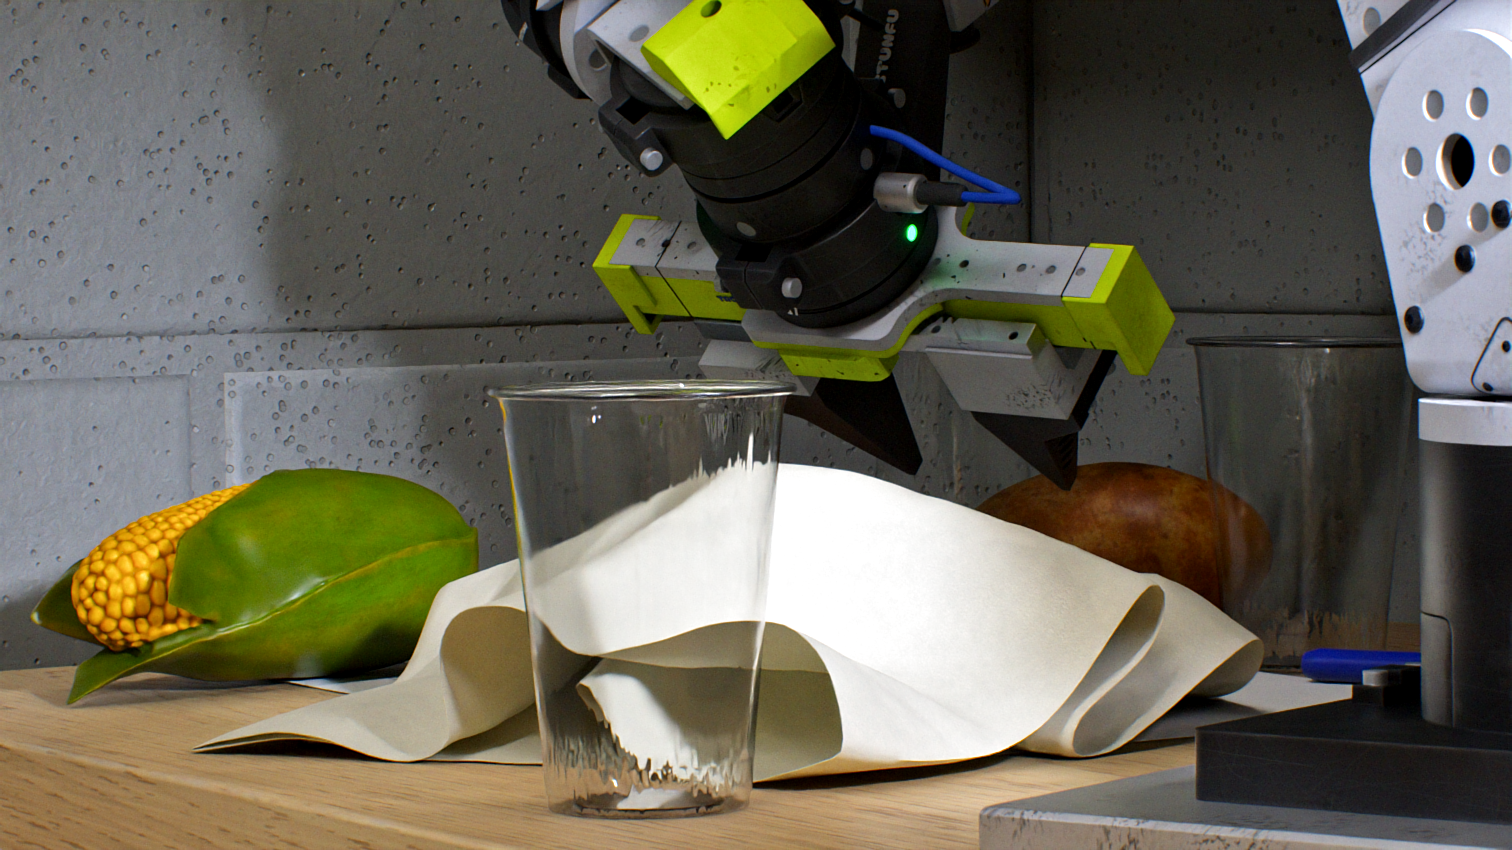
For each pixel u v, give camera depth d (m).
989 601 1.122
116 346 1.424
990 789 1.051
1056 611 1.115
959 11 1.307
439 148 1.486
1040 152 1.625
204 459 1.443
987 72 1.613
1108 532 1.396
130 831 1.122
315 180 1.461
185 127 1.434
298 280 1.458
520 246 1.505
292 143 1.455
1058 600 1.116
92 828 1.141
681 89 1.217
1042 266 1.264
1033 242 1.629
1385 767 0.914
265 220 1.451
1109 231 1.590
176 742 1.172
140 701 1.274
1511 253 0.936
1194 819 0.913
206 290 1.440
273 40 1.450
